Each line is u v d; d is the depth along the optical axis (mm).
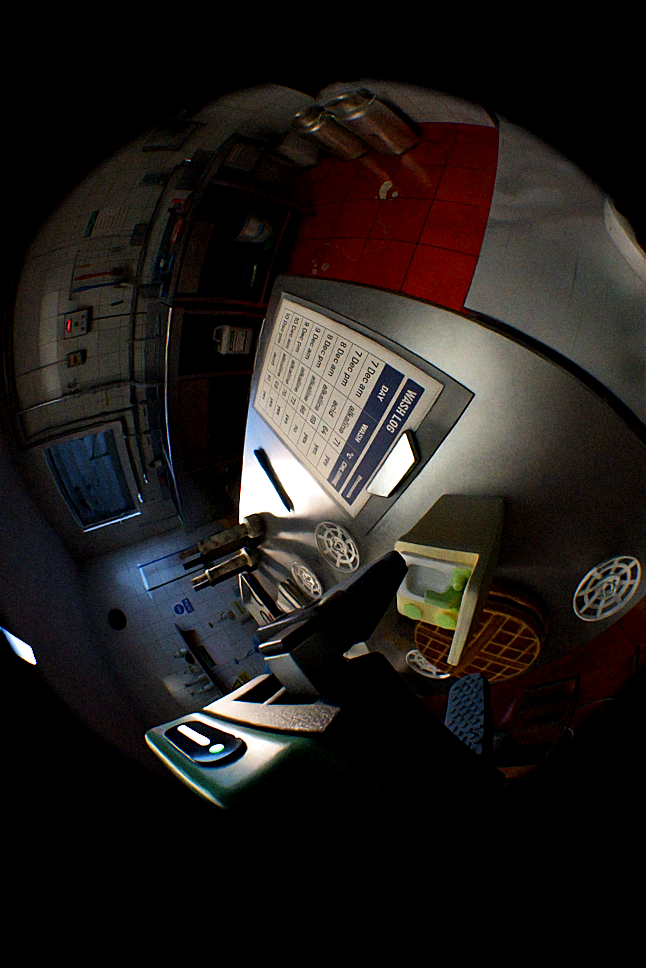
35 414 723
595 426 108
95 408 1252
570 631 117
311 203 1105
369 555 316
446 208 630
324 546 384
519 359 146
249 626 2034
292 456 384
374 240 952
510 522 178
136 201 470
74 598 978
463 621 94
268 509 493
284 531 468
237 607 1922
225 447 2449
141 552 2153
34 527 727
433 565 139
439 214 671
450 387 193
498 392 167
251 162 612
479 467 193
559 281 117
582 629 104
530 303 152
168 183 523
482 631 171
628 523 83
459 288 783
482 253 164
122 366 1297
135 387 1488
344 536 343
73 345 834
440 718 1344
